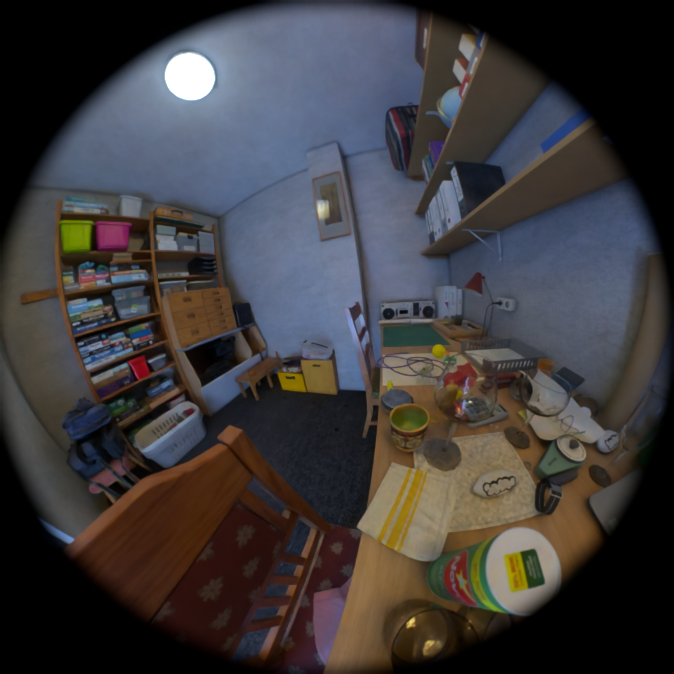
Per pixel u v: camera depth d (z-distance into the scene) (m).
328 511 0.596
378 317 1.688
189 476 0.098
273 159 1.066
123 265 0.675
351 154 1.131
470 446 0.242
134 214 0.667
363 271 1.581
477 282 0.626
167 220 0.962
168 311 1.089
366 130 0.791
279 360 2.210
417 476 0.223
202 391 1.277
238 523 0.114
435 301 1.398
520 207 0.263
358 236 1.473
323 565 0.180
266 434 1.227
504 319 0.625
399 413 0.341
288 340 2.146
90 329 0.480
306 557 0.182
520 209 0.274
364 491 0.691
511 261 0.494
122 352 0.742
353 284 1.403
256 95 0.344
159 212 0.845
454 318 1.185
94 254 0.429
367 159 1.123
